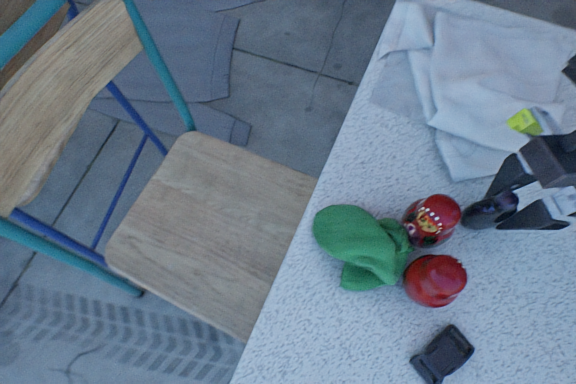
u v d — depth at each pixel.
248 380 0.390
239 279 0.711
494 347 0.404
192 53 1.492
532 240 0.450
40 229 0.800
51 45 0.498
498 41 0.561
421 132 0.506
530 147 0.330
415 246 0.424
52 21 0.646
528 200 0.469
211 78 1.445
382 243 0.394
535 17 1.584
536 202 0.376
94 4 0.525
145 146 1.335
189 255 0.728
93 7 0.523
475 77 0.491
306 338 0.406
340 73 1.464
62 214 1.236
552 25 0.582
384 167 0.486
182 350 1.080
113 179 1.285
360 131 0.506
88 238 1.205
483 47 0.539
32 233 0.565
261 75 1.458
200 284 0.707
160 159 1.316
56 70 0.523
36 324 1.105
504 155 0.485
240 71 1.465
